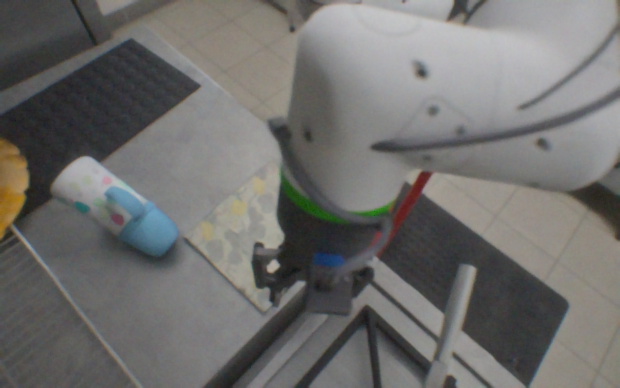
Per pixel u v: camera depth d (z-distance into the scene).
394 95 0.221
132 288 0.543
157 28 2.141
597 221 1.712
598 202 1.766
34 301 0.524
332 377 0.542
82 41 0.798
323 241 0.314
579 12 0.242
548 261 1.594
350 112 0.227
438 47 0.224
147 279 0.551
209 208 0.616
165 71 0.757
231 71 2.014
